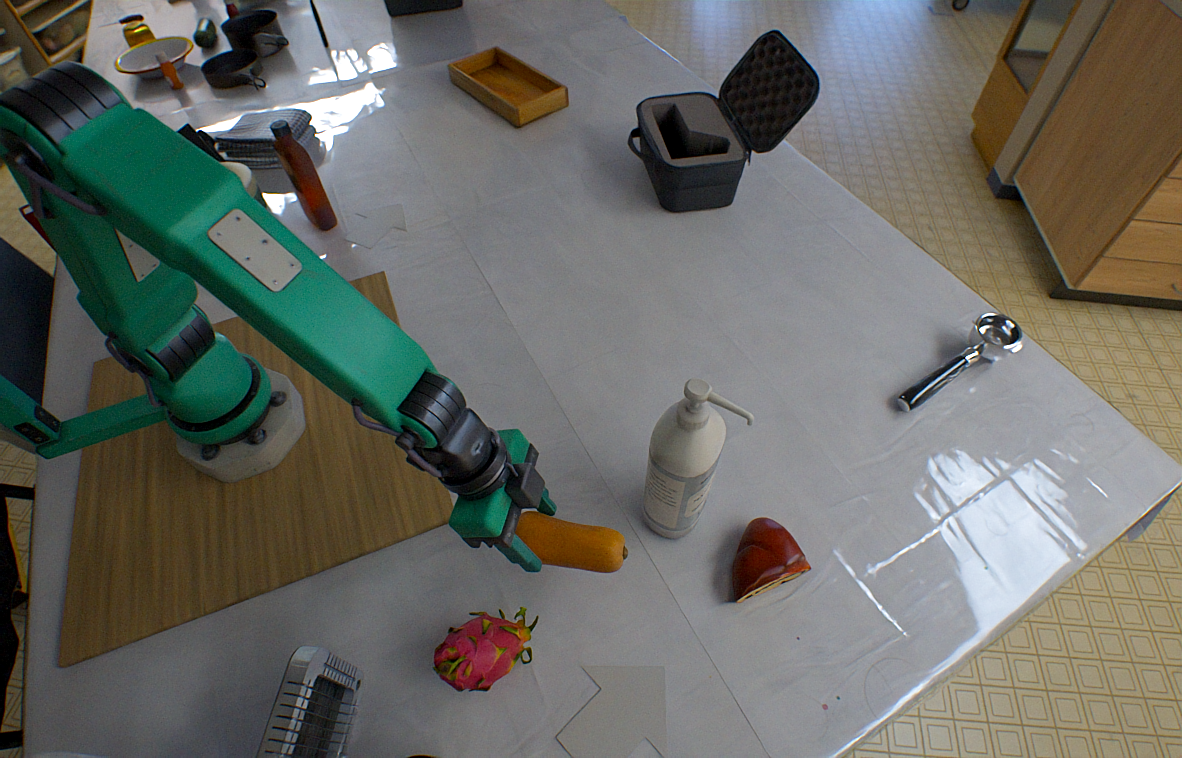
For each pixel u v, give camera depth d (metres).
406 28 1.726
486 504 0.551
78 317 1.025
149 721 0.635
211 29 1.700
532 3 1.816
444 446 0.514
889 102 2.836
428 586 0.732
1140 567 1.439
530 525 0.649
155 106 1.493
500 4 1.818
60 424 0.756
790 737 0.624
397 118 1.404
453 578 0.738
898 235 1.119
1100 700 1.259
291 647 0.687
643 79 1.497
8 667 0.783
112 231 0.473
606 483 0.813
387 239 1.133
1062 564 0.729
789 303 1.014
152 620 0.691
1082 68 1.890
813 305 1.010
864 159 2.536
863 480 0.810
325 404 0.885
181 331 0.664
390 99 1.463
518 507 0.588
